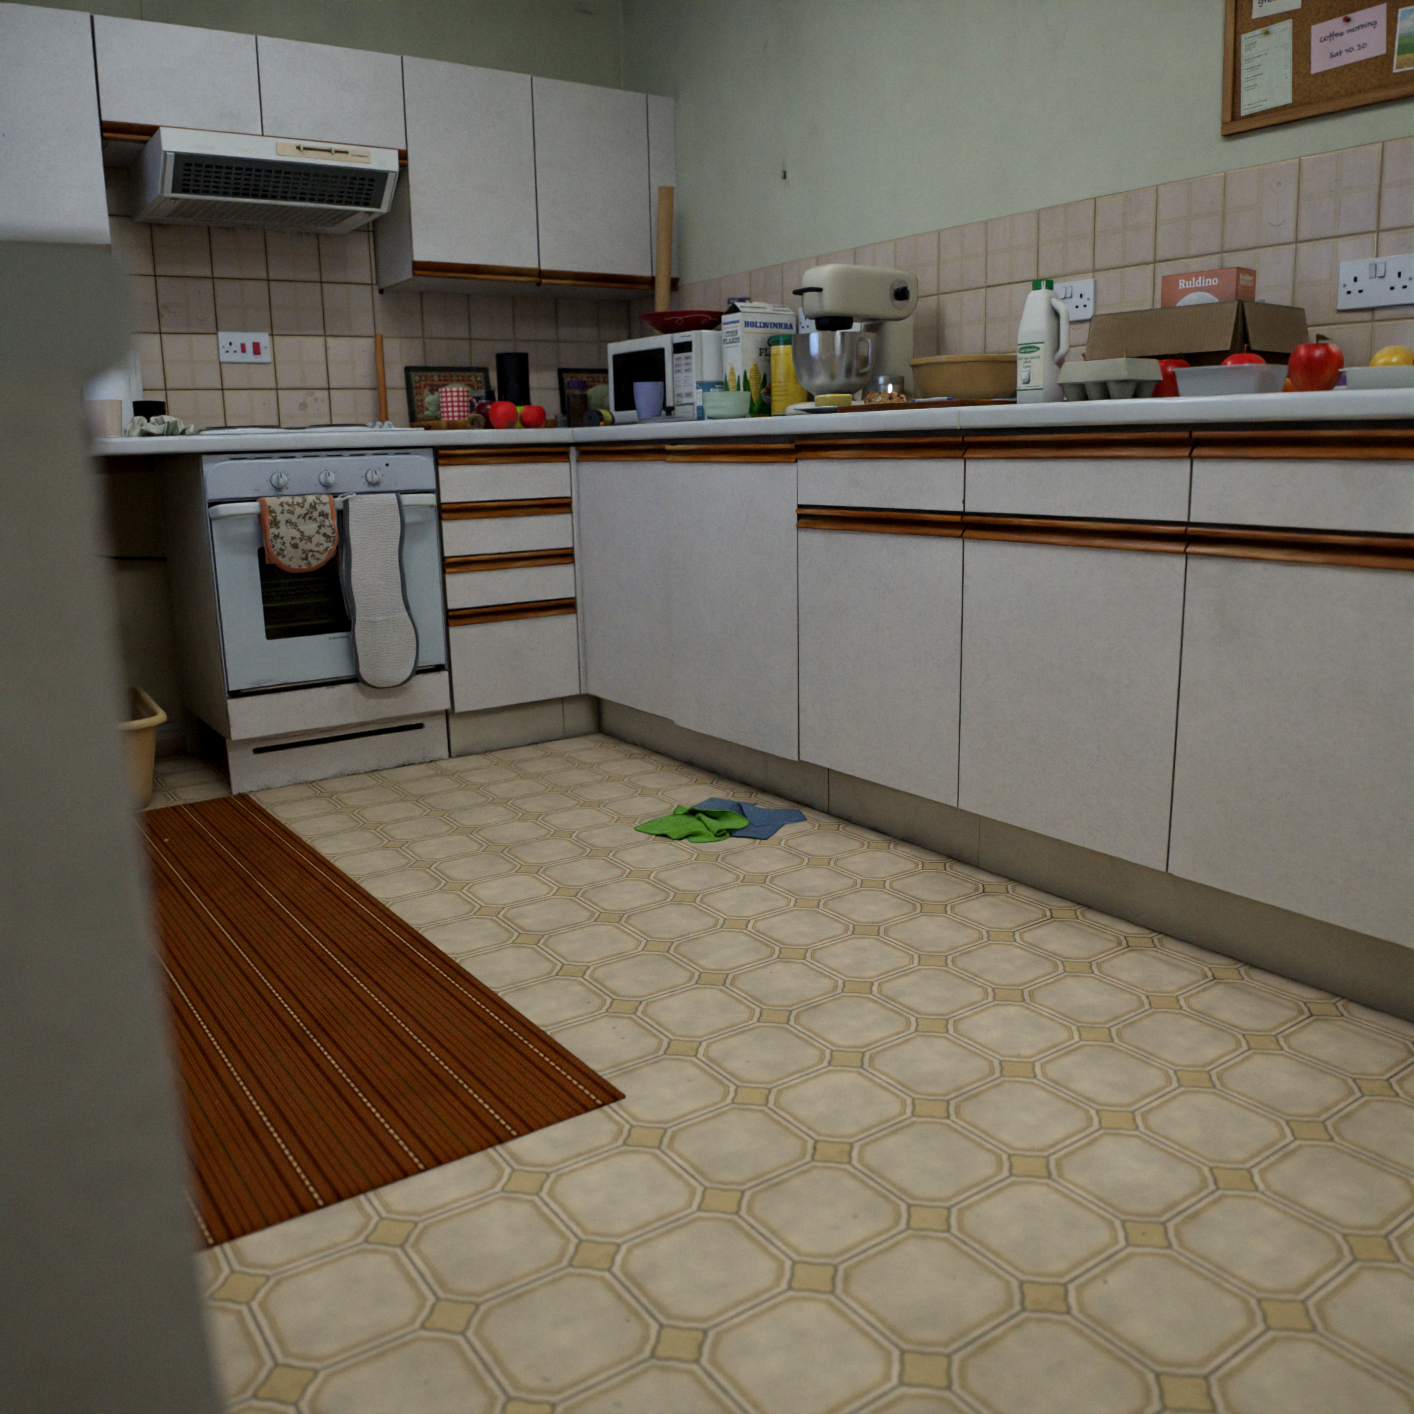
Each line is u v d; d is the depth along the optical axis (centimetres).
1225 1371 108.6
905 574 240.5
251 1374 111.1
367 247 359.8
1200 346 208.2
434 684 331.1
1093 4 248.4
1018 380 219.9
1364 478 162.6
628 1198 138.2
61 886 37.5
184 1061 170.5
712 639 298.2
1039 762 218.6
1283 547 174.7
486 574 334.4
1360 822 170.0
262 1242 130.8
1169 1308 117.3
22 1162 38.1
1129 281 251.3
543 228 358.8
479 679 338.5
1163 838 198.6
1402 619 161.1
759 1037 176.1
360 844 267.9
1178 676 192.0
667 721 335.8
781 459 266.8
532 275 360.3
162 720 293.0
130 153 304.1
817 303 277.2
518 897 234.1
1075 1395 106.7
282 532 292.5
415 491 318.3
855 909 224.2
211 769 335.8
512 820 283.4
